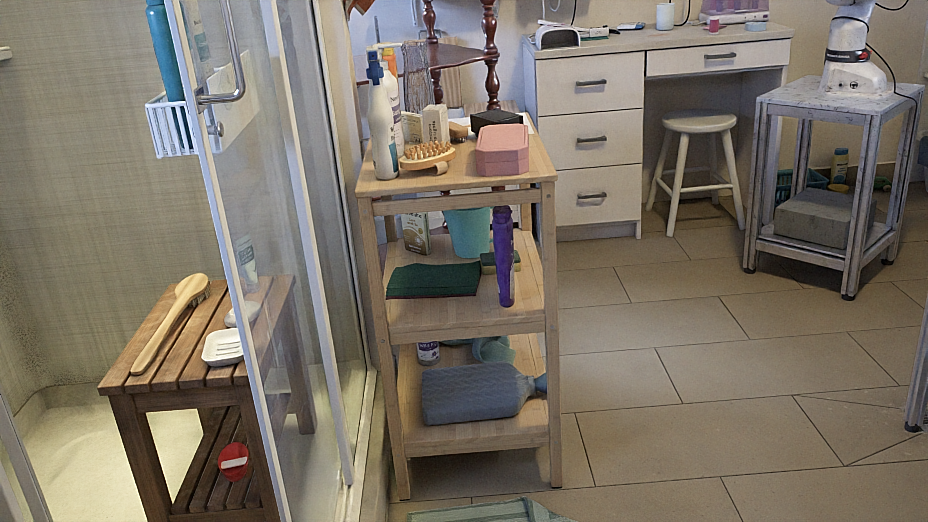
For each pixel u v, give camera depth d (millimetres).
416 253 2030
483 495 1868
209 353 1565
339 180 1929
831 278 2740
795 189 2951
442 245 2065
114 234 2003
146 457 1586
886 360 2252
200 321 1719
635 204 3102
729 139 3090
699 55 2866
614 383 2254
